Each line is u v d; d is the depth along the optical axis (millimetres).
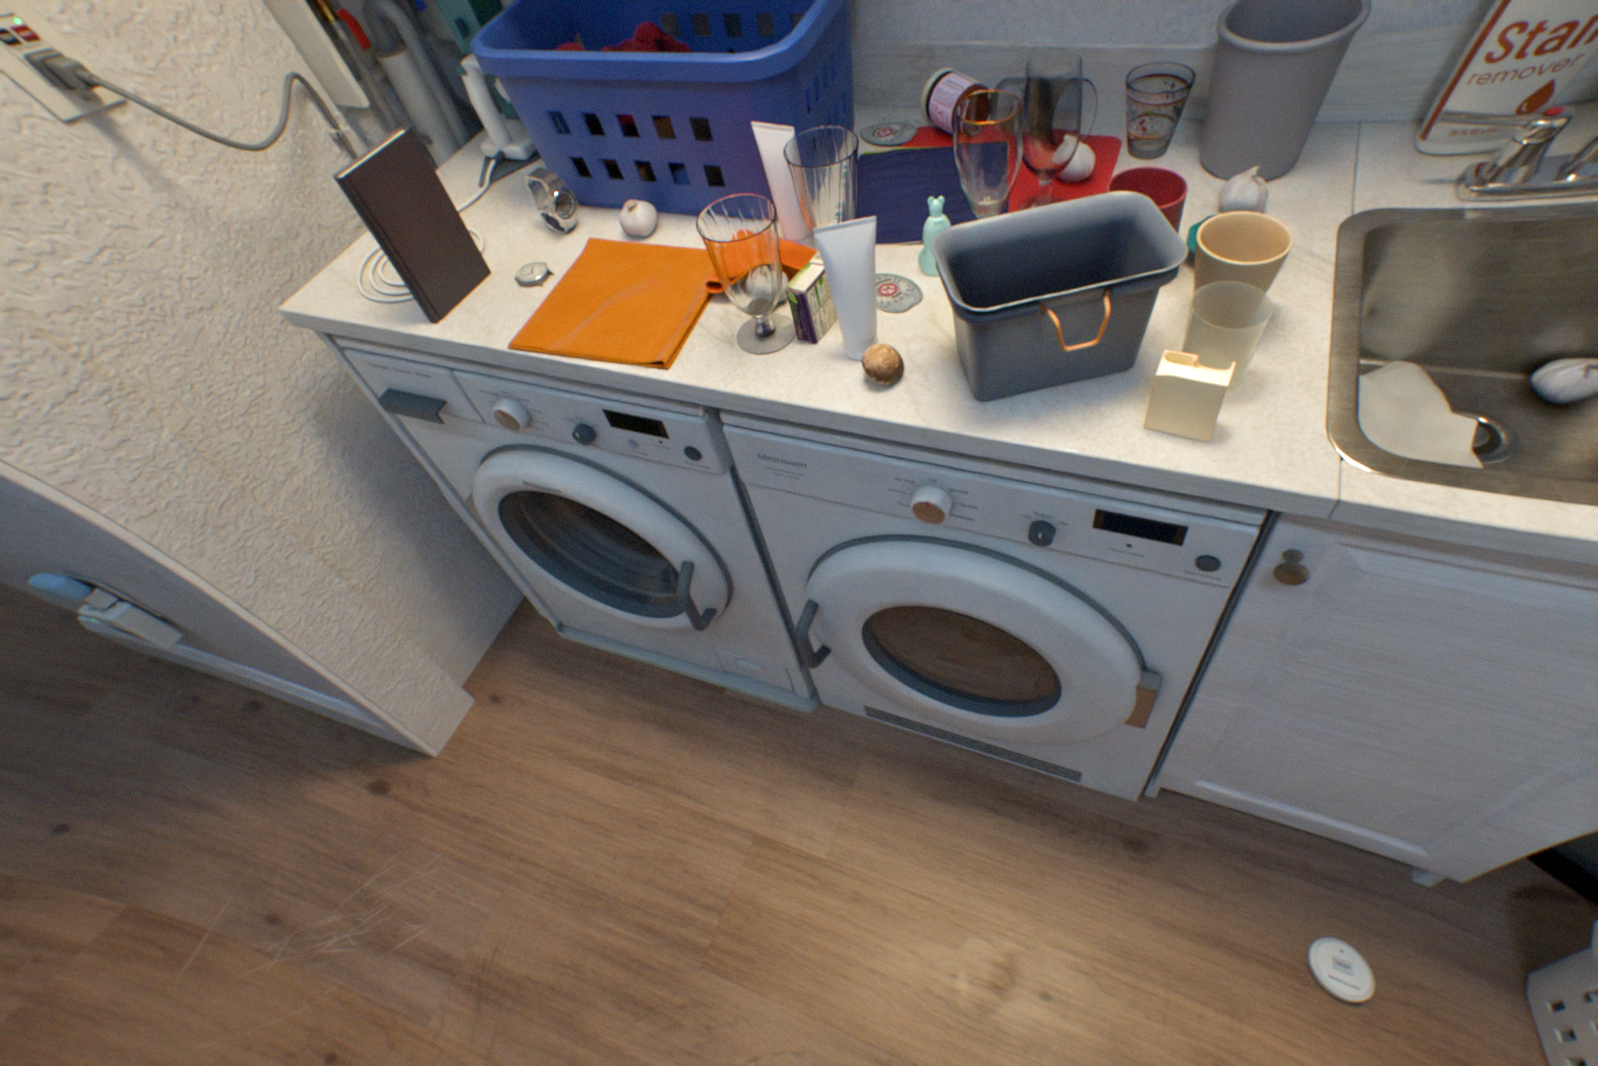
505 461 1223
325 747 1738
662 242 1108
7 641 2042
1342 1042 1212
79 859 1675
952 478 899
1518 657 821
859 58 1209
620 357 961
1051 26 1095
